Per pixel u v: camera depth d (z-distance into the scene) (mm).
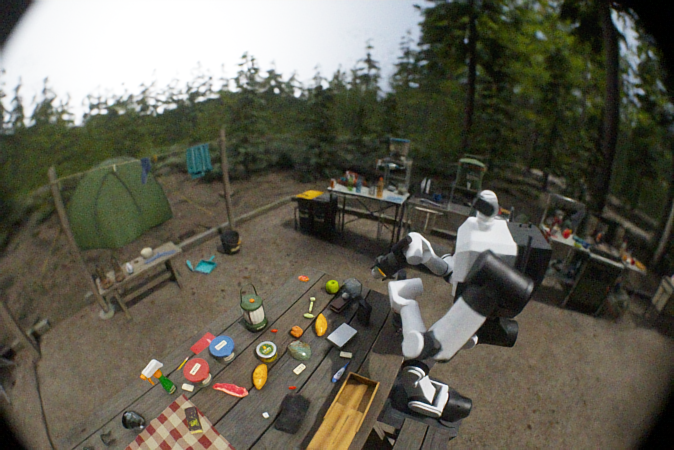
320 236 3437
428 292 2326
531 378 1198
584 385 905
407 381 925
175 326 1700
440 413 918
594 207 2909
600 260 1415
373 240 3382
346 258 2919
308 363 828
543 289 2215
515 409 1007
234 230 2965
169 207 3742
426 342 510
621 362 845
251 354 841
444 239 3477
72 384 789
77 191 2369
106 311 1587
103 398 853
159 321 1709
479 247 544
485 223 588
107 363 1132
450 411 909
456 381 1348
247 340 905
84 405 709
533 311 1897
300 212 3443
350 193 2782
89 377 937
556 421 767
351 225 3838
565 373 1106
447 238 3478
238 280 2408
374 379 764
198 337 1194
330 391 717
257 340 912
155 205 3454
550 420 802
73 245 1223
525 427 847
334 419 581
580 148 3201
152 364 541
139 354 1333
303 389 719
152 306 1859
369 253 3045
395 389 1196
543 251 458
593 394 774
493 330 649
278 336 944
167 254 1977
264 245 3136
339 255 2978
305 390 716
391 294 743
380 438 785
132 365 1217
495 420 983
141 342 1445
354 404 665
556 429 711
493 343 671
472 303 449
